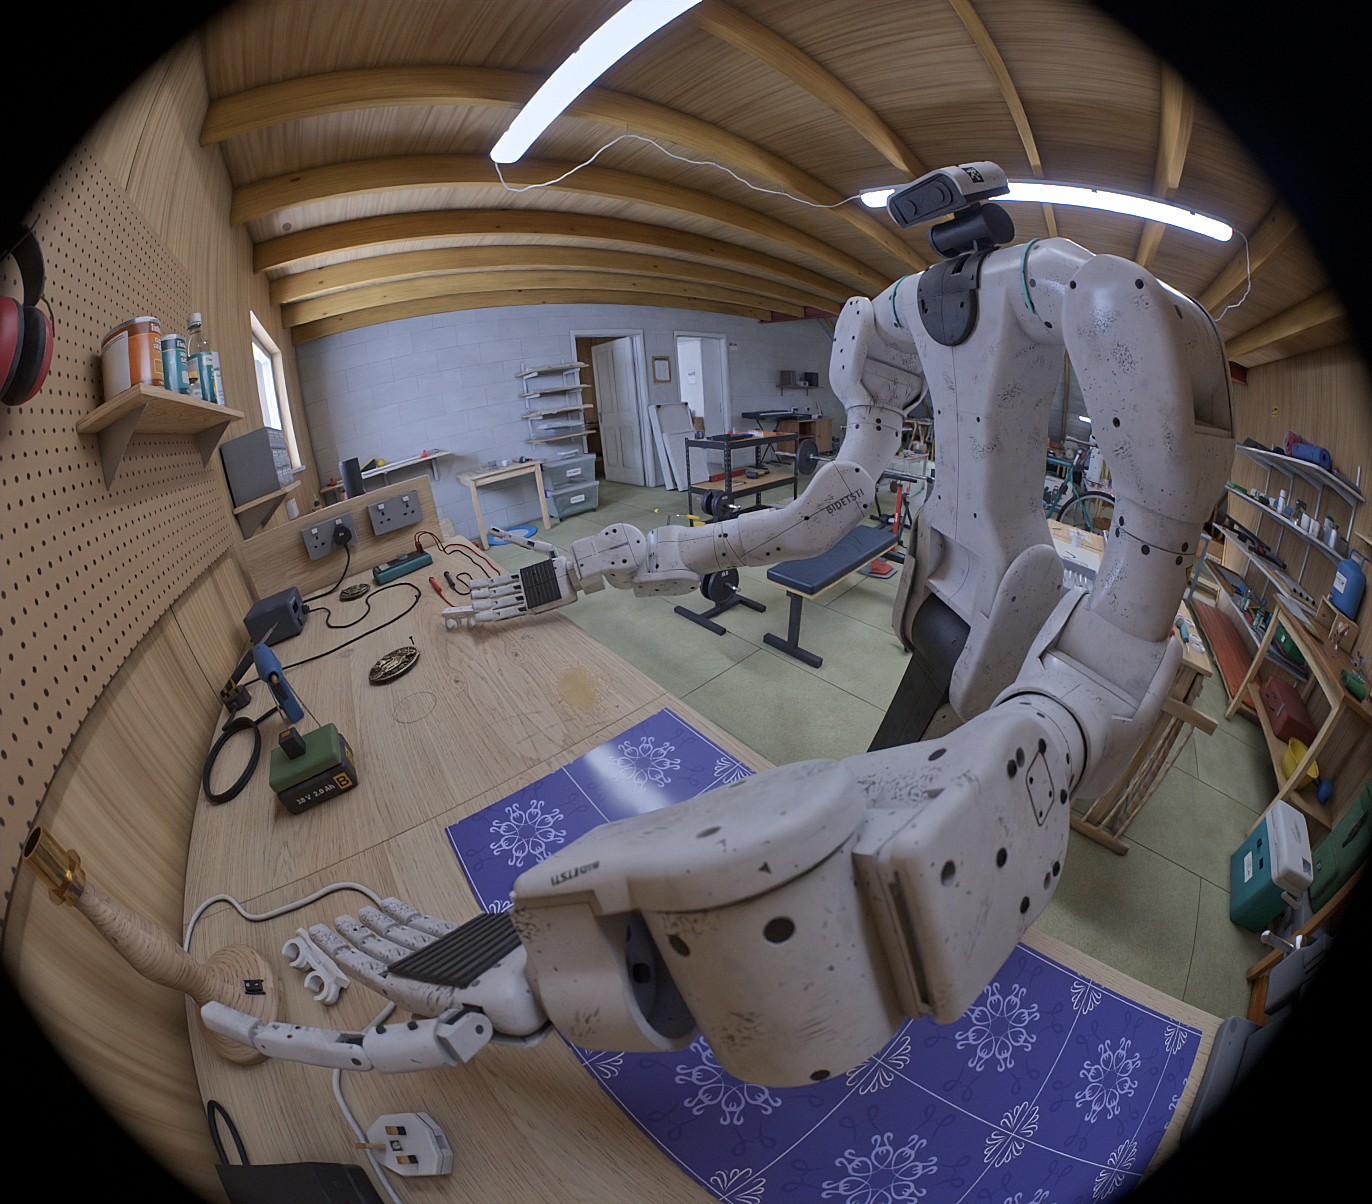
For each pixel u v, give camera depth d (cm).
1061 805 10.4
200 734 39.7
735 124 96.0
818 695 177.0
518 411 402.2
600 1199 7.4
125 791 17.8
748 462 646.4
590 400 628.9
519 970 11.8
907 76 43.4
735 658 206.8
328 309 195.1
